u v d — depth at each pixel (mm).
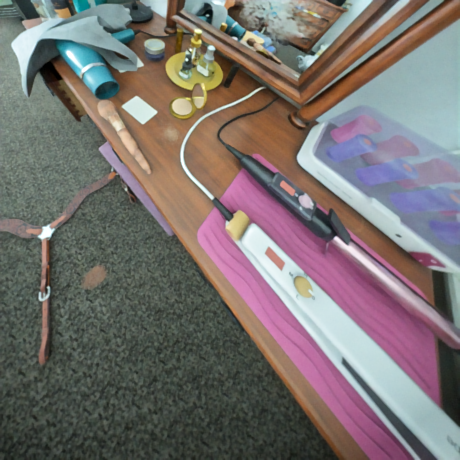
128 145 283
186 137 324
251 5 332
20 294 636
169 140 320
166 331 635
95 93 323
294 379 173
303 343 188
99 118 326
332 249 248
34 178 876
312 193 299
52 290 654
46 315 607
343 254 223
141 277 713
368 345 150
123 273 712
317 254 242
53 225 764
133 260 741
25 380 532
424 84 306
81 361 568
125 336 613
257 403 570
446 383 221
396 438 160
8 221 752
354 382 168
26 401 512
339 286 223
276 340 186
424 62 293
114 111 311
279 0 295
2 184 839
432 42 277
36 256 703
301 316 190
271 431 542
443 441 120
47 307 618
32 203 811
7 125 1027
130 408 530
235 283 209
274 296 208
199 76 445
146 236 800
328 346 179
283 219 263
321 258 239
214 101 403
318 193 301
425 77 301
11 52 1417
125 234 792
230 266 219
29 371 542
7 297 627
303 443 538
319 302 169
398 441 159
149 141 313
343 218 280
